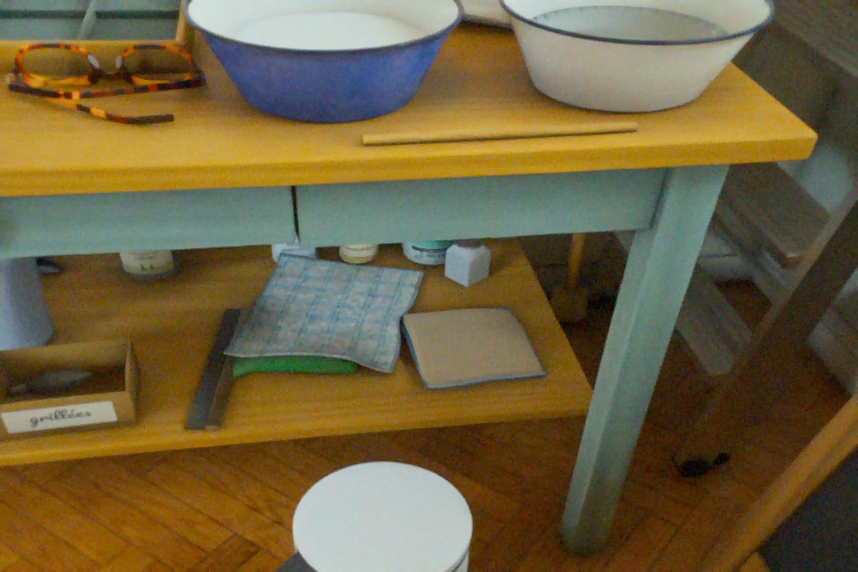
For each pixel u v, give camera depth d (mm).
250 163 664
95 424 1092
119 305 1304
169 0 913
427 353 1193
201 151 673
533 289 1360
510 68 819
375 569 882
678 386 1487
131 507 1256
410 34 760
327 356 1186
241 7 766
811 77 1446
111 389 1153
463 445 1364
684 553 1217
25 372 1151
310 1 793
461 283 1363
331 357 1185
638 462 1346
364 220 777
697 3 800
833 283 1089
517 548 1214
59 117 712
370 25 775
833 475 910
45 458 1075
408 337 1232
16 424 1066
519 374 1183
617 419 1011
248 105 741
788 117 743
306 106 695
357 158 674
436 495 958
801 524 945
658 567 1197
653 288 869
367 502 946
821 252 1050
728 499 1295
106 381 1165
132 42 768
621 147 700
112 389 1153
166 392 1155
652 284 865
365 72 666
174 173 661
